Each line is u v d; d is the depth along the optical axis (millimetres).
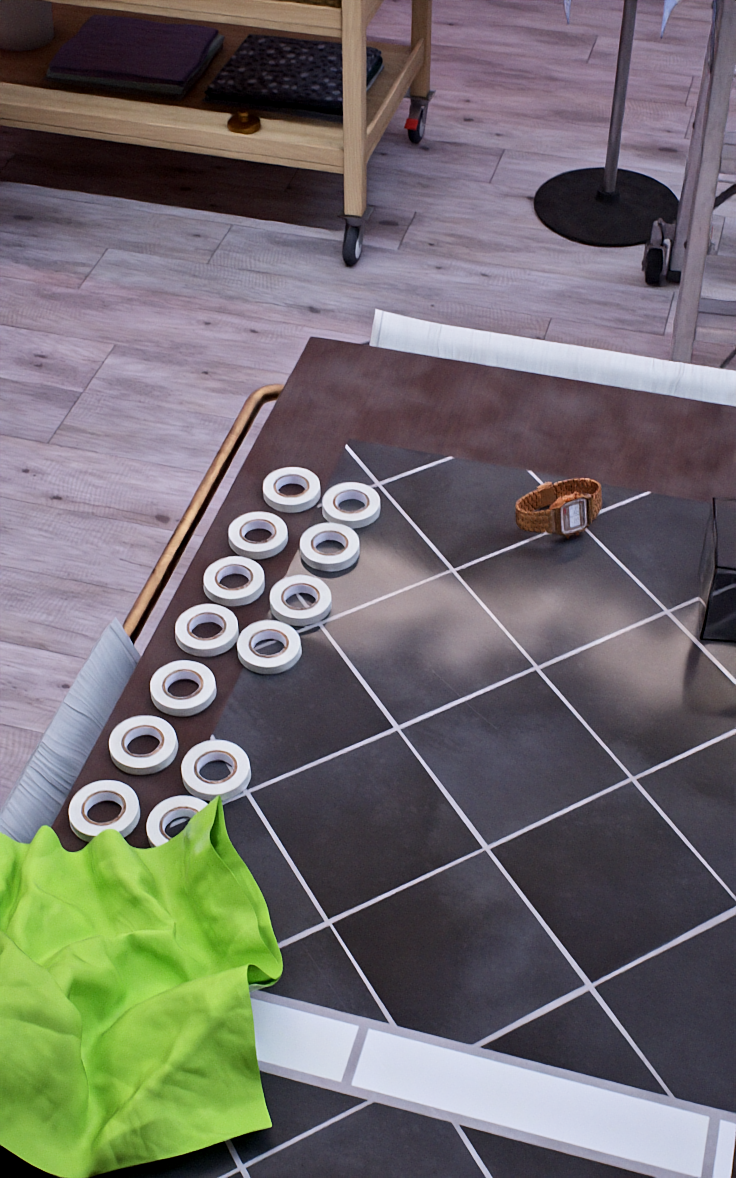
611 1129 904
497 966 981
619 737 1115
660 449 1346
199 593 1223
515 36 3814
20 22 3289
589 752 1105
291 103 3103
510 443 1353
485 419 1377
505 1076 928
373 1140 900
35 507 2583
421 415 1382
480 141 3446
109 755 1107
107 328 2947
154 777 1092
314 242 3156
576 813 1067
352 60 2817
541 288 3032
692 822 1060
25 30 3304
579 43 3785
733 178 2758
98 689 1188
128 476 2638
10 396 2799
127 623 1260
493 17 3891
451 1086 924
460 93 3606
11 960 887
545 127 3489
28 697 2283
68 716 1158
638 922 1004
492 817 1065
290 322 2957
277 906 1015
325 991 970
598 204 3205
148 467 2655
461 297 3012
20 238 3175
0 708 2268
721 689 1147
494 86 3630
